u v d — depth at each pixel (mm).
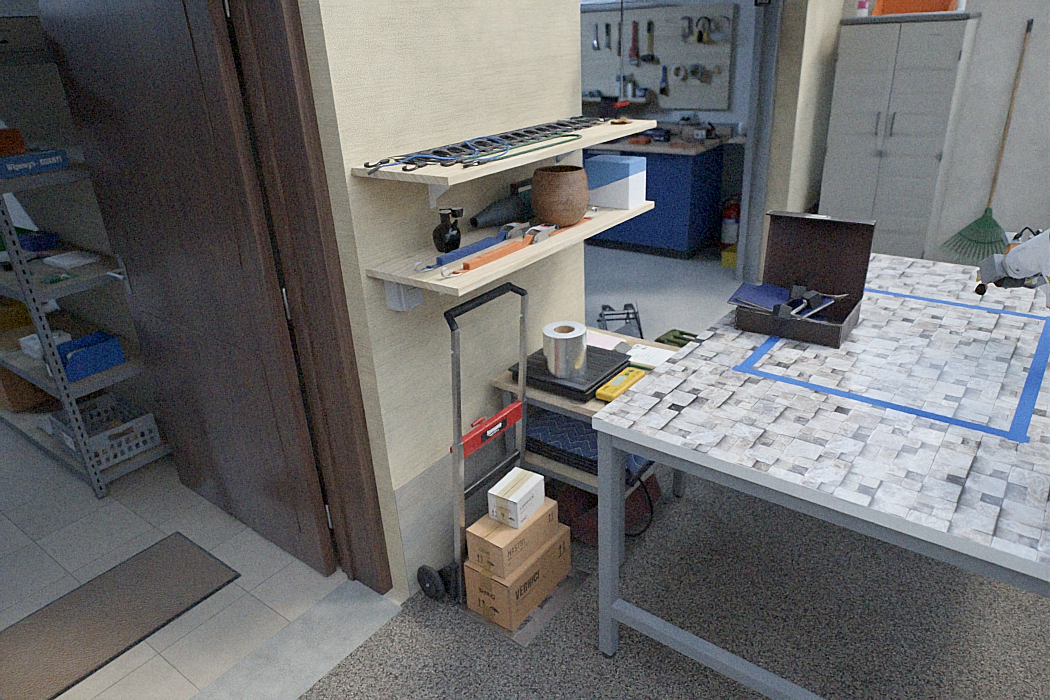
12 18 2564
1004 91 4601
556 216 2239
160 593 2537
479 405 2559
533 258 2030
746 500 2865
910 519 1416
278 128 1894
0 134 2773
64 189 3256
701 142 5548
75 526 2937
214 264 2260
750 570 2502
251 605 2472
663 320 4632
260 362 2293
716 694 2051
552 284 2772
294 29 1754
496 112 2297
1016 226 4822
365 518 2358
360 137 1886
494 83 2260
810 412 1815
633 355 2660
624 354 2545
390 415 2202
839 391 1907
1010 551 1319
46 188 3379
